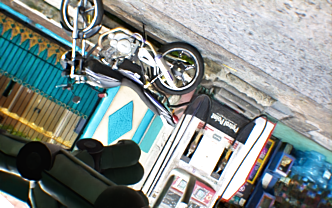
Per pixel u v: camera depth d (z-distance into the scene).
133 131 8.597
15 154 0.229
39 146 0.223
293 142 9.160
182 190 6.896
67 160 0.224
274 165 9.487
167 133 7.437
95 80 6.088
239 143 7.072
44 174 0.219
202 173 6.965
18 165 0.225
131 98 8.578
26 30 8.386
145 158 7.547
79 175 0.219
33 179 0.221
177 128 7.368
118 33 6.062
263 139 8.030
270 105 6.704
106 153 0.277
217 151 7.003
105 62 6.155
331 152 8.205
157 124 8.091
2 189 0.386
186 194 0.352
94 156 0.272
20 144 0.232
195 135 7.003
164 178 6.867
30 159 0.223
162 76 6.412
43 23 7.926
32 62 8.417
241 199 9.599
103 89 8.659
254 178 9.630
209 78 6.988
